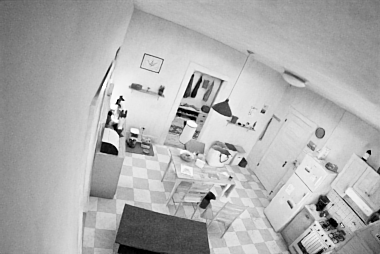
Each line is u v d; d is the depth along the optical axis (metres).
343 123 3.430
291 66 1.810
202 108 7.048
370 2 0.201
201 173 3.288
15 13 0.106
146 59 3.829
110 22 0.717
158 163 4.323
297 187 3.497
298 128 4.512
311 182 3.241
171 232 2.410
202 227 2.673
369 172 2.551
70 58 0.318
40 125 0.244
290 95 4.908
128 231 2.175
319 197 3.398
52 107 0.287
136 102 4.273
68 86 0.364
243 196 4.447
